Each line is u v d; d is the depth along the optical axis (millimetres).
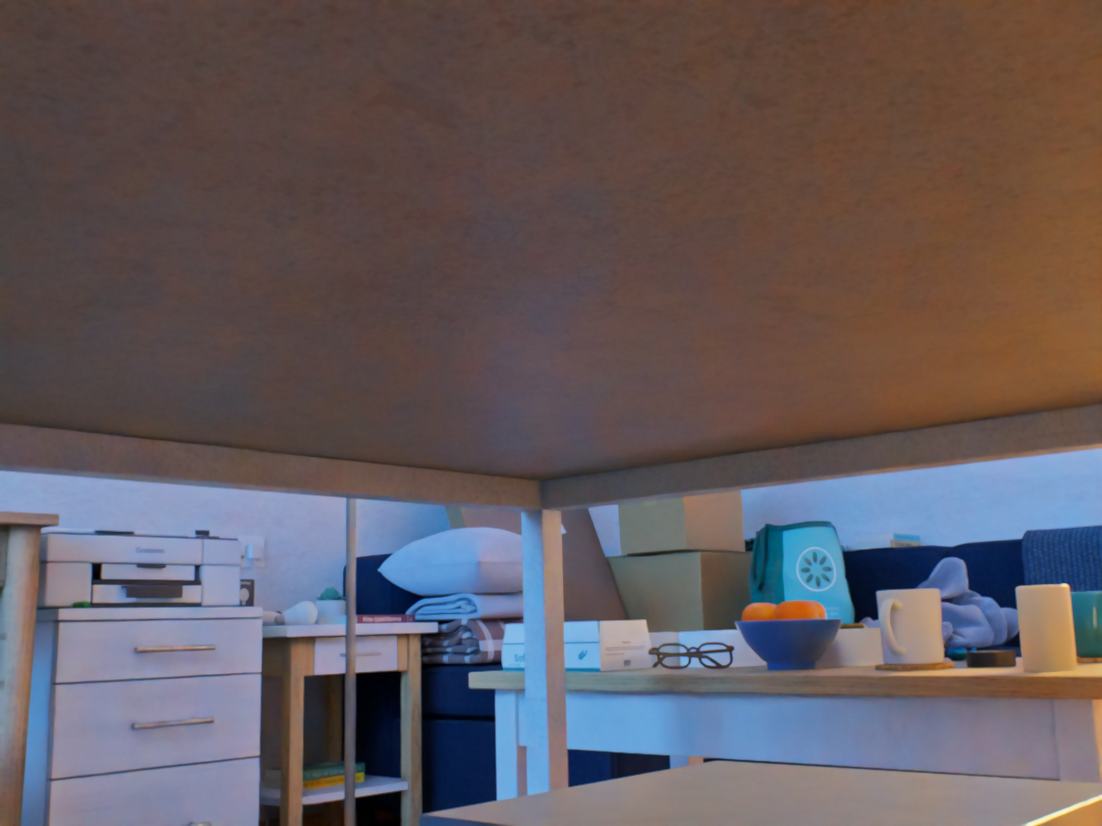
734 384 950
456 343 788
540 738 1478
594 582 3600
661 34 384
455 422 1086
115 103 422
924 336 807
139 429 1074
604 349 817
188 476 1145
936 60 407
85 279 625
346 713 2509
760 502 4336
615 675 1699
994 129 467
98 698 2240
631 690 1677
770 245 602
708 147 476
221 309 690
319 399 961
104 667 2257
